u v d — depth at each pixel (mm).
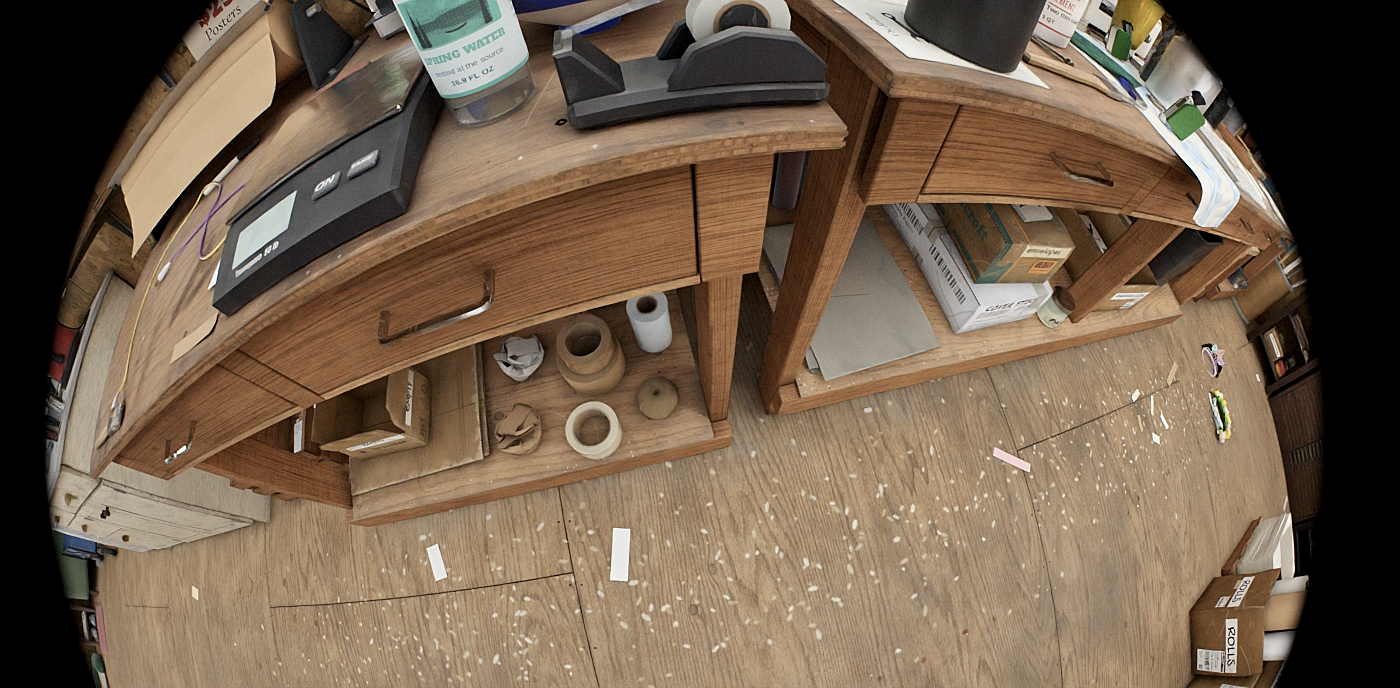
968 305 787
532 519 1009
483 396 905
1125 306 849
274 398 326
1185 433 936
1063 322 869
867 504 976
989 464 980
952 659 853
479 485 874
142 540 768
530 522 1008
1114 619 811
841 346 848
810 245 502
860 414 1037
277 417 360
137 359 215
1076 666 793
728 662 897
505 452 891
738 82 181
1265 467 811
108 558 1026
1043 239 620
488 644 928
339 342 298
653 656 909
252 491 894
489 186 194
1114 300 804
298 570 992
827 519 973
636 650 915
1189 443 923
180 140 205
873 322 861
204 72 161
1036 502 940
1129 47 195
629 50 232
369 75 206
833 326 862
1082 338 891
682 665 900
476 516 1018
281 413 358
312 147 179
